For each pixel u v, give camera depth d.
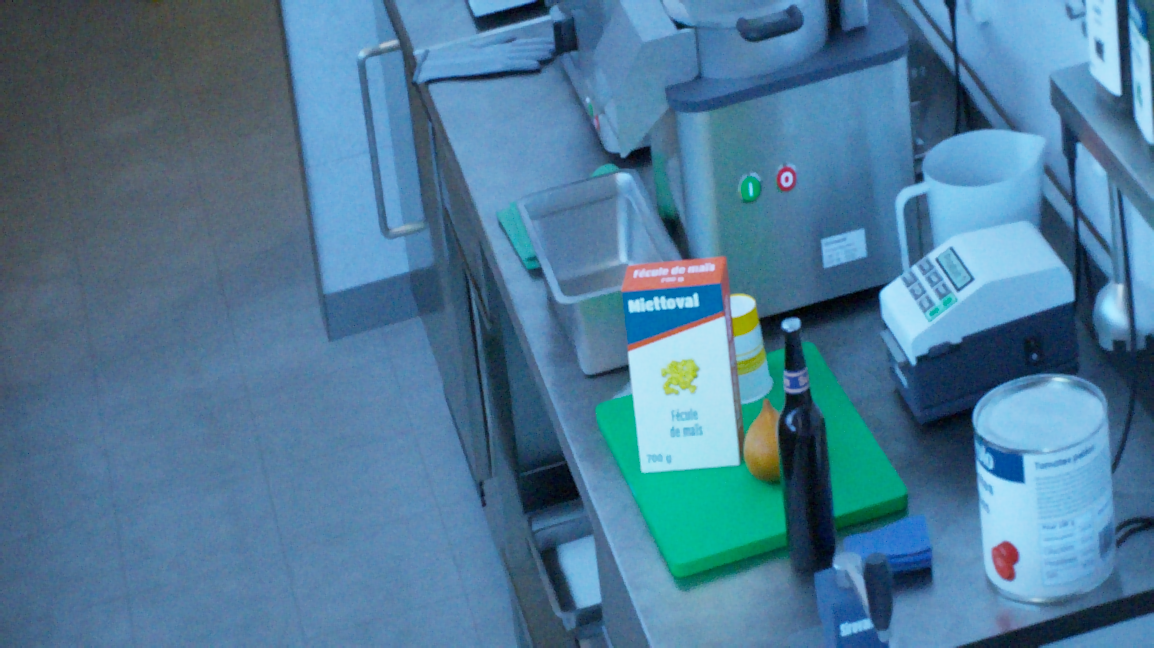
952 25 4.711
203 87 8.221
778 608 3.898
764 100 4.377
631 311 4.102
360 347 6.929
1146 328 3.993
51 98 8.323
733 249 4.429
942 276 4.203
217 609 6.152
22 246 7.619
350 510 6.375
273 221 7.510
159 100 8.199
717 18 4.380
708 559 3.988
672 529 4.050
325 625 6.044
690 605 3.934
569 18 5.147
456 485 6.388
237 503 6.469
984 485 3.823
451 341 5.752
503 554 5.696
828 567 3.954
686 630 3.891
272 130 7.934
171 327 7.150
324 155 6.864
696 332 4.098
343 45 6.805
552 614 5.509
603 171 4.906
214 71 8.295
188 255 7.435
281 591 6.168
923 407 4.170
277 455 6.602
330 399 6.761
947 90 4.821
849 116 4.409
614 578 4.088
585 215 4.676
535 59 5.337
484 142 5.120
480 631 5.942
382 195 6.239
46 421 6.884
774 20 4.375
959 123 4.759
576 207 4.672
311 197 6.885
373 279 6.965
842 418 4.205
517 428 5.696
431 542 6.226
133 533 6.438
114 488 6.599
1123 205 3.937
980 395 4.183
